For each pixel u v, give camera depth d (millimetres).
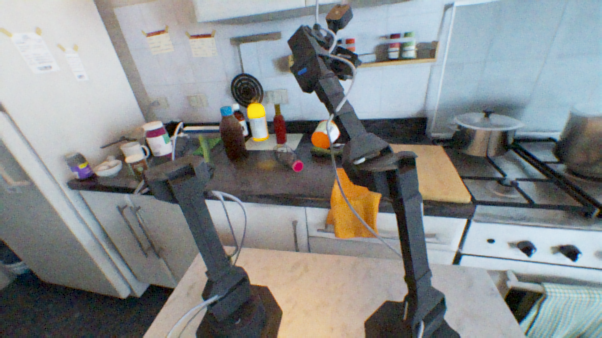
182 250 1145
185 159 444
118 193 1045
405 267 416
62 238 1185
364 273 682
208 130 1356
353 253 878
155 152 1146
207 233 448
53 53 1031
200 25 1178
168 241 1135
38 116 989
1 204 1157
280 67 1187
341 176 865
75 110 1117
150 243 1108
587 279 696
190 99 1392
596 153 722
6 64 896
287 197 796
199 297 670
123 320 1400
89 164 1182
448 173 781
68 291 1618
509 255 726
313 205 784
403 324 426
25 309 1533
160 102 1454
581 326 705
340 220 766
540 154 958
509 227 679
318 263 728
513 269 740
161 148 1141
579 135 748
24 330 1411
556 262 699
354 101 1183
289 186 850
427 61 948
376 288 640
